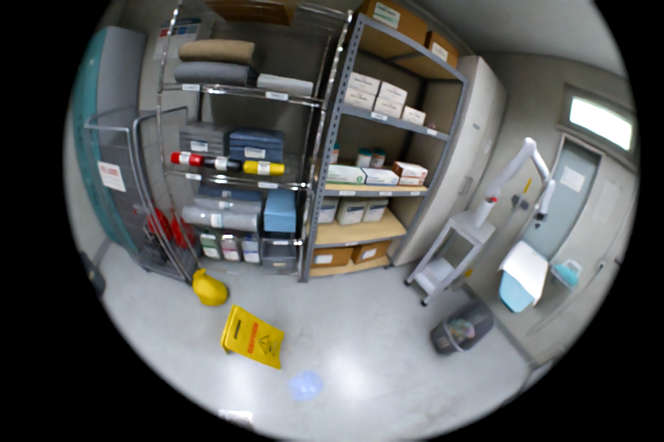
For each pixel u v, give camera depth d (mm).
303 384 333
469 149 1091
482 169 1308
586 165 377
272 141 817
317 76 1027
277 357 450
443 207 1255
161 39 448
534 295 307
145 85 514
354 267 1312
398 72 1202
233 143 736
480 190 1356
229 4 418
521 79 925
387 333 798
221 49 476
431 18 1059
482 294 994
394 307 1037
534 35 540
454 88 1029
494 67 1186
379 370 495
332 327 803
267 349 421
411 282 1317
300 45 904
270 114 1017
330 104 778
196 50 426
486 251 1079
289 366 438
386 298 1122
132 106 440
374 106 867
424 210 1215
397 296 1150
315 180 906
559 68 517
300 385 321
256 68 711
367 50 1017
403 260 1404
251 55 570
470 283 1171
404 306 1050
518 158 707
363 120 1267
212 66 492
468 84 913
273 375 337
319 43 938
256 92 928
